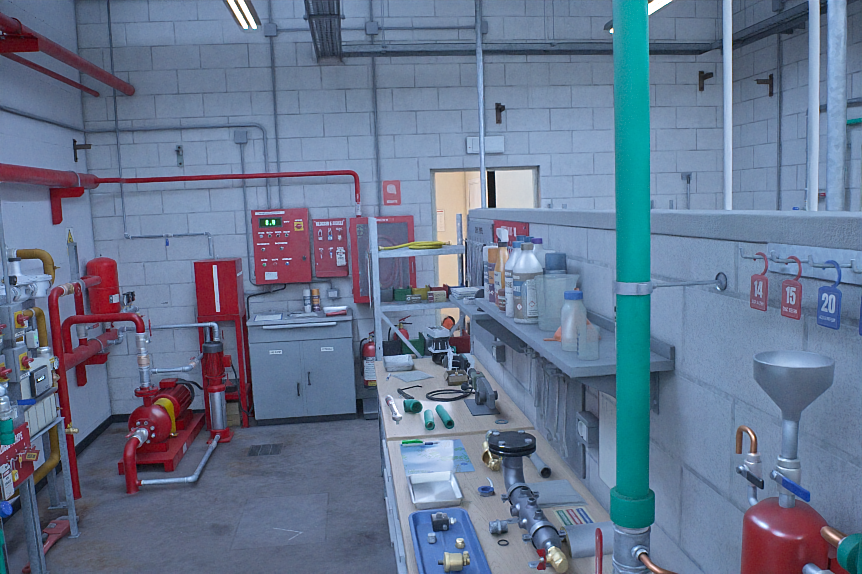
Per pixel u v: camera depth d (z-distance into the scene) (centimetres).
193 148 569.9
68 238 516.1
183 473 468.0
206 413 558.9
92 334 555.4
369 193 592.1
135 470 437.0
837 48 123.7
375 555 348.3
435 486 218.7
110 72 554.4
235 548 359.9
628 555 129.7
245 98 570.1
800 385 86.5
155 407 482.4
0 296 300.2
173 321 584.9
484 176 389.2
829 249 97.3
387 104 584.9
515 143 602.2
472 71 590.2
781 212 120.3
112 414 587.9
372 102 583.2
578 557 171.1
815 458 103.3
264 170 579.1
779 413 112.2
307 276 574.4
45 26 487.8
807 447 105.2
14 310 297.1
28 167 418.0
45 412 349.0
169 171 569.7
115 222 569.2
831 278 97.2
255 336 553.3
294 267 572.2
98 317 469.8
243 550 357.5
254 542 366.1
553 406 242.1
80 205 543.5
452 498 202.9
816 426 102.8
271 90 571.9
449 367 361.6
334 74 576.6
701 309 136.8
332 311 576.5
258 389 558.8
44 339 380.6
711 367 133.9
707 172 627.0
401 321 609.0
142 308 580.2
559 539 163.0
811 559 88.6
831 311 92.8
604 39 600.6
